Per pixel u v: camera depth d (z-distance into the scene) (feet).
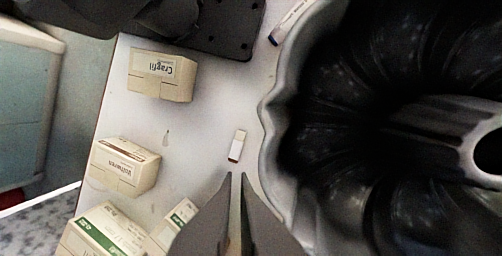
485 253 0.492
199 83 0.762
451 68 0.526
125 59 0.833
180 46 0.742
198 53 0.741
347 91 0.613
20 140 4.061
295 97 0.585
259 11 0.625
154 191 0.923
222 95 0.746
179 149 0.842
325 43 0.518
